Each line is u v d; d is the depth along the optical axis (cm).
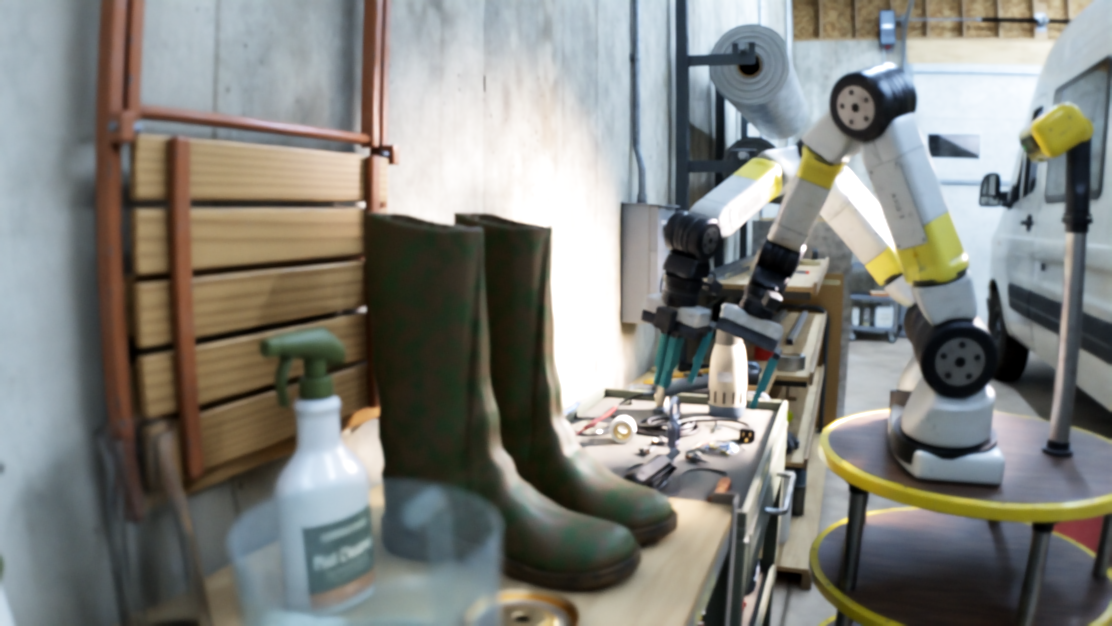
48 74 53.0
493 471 76.0
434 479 76.4
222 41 71.3
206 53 69.5
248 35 74.7
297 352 63.1
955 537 133.8
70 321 56.9
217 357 67.4
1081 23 364.1
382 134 93.1
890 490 104.4
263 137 78.4
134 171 57.3
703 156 314.6
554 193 159.1
